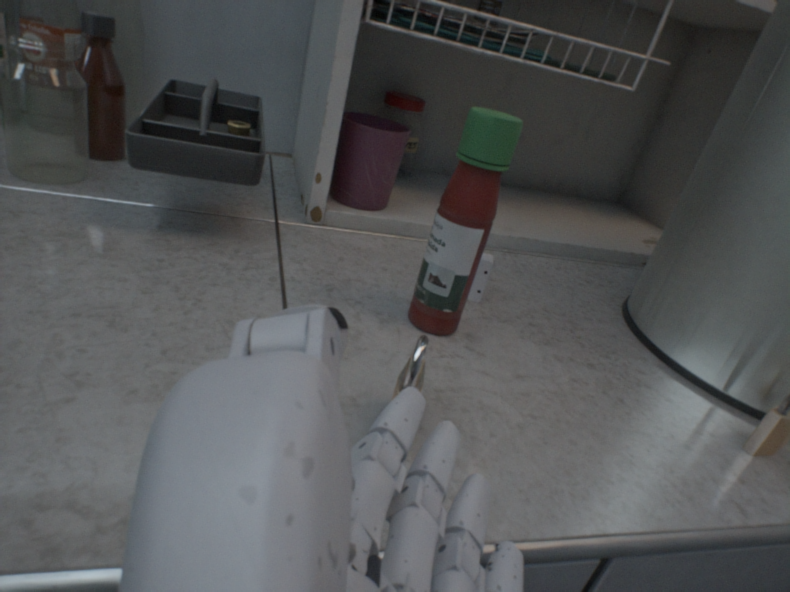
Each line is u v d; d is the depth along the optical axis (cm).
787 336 39.5
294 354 6.2
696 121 79.4
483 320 46.0
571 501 29.2
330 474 5.5
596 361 44.1
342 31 47.8
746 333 41.3
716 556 29.9
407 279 49.8
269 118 74.3
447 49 74.2
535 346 44.0
